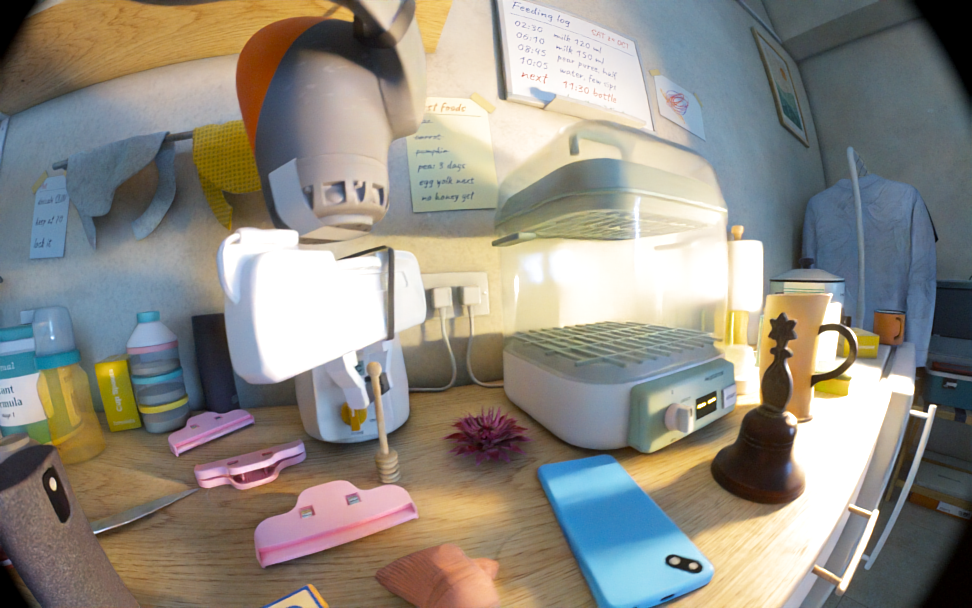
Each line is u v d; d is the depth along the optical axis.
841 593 0.104
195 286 0.371
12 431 0.135
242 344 0.142
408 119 0.216
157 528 0.138
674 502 0.184
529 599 0.126
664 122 0.641
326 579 0.136
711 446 0.245
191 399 0.375
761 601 0.086
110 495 0.151
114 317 0.321
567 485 0.216
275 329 0.148
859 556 0.122
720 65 0.743
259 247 0.158
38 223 0.242
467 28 0.469
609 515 0.176
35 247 0.244
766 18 0.965
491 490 0.231
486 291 0.511
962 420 0.347
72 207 0.272
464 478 0.250
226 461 0.226
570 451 0.281
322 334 0.182
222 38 0.301
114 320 0.322
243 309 0.141
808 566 0.091
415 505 0.213
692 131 0.676
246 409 0.390
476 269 0.512
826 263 0.802
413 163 0.464
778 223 0.886
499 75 0.497
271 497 0.207
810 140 1.085
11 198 0.206
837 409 0.237
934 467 0.480
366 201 0.207
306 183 0.180
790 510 0.137
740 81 0.791
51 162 0.240
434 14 0.358
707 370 0.270
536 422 0.352
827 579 0.124
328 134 0.180
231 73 0.350
